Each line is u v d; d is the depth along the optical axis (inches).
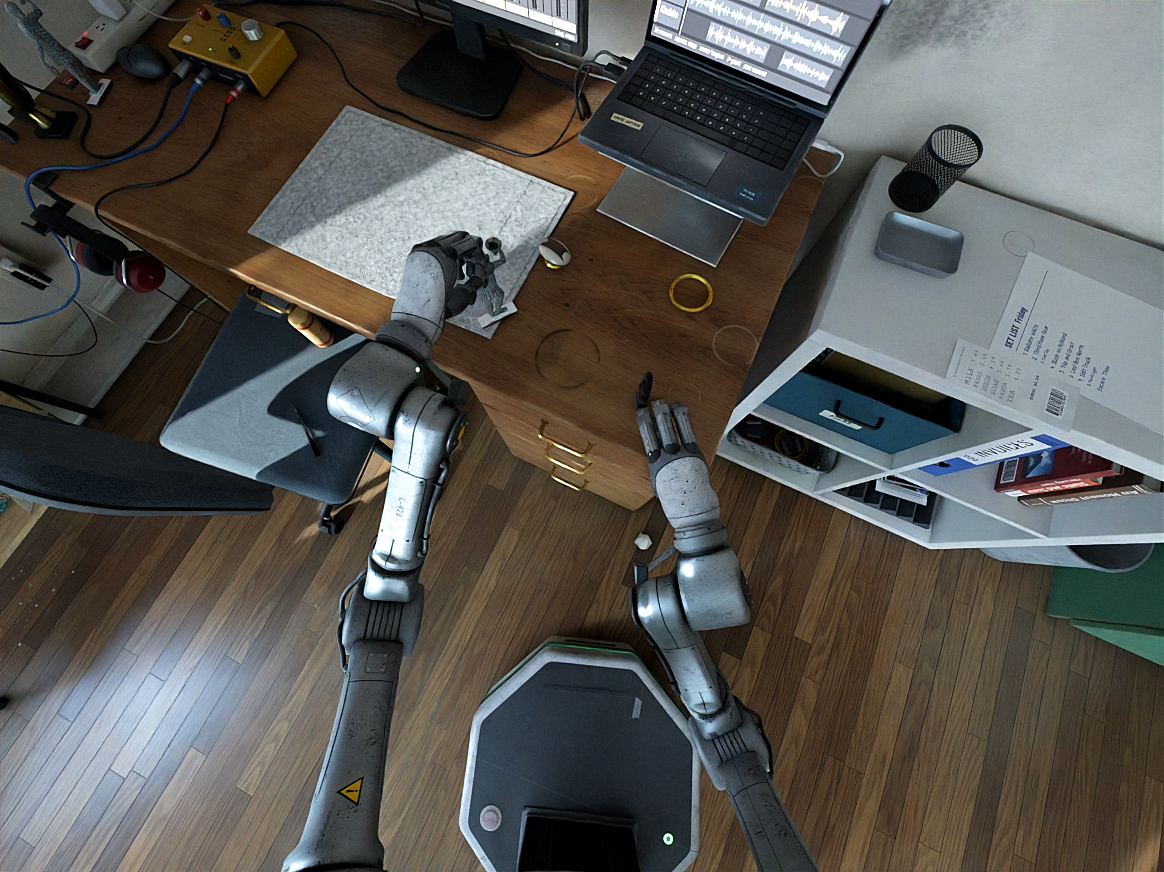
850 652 51.25
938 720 49.38
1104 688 50.07
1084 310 28.69
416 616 24.33
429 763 48.69
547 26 29.05
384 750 19.90
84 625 52.67
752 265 30.94
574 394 28.55
